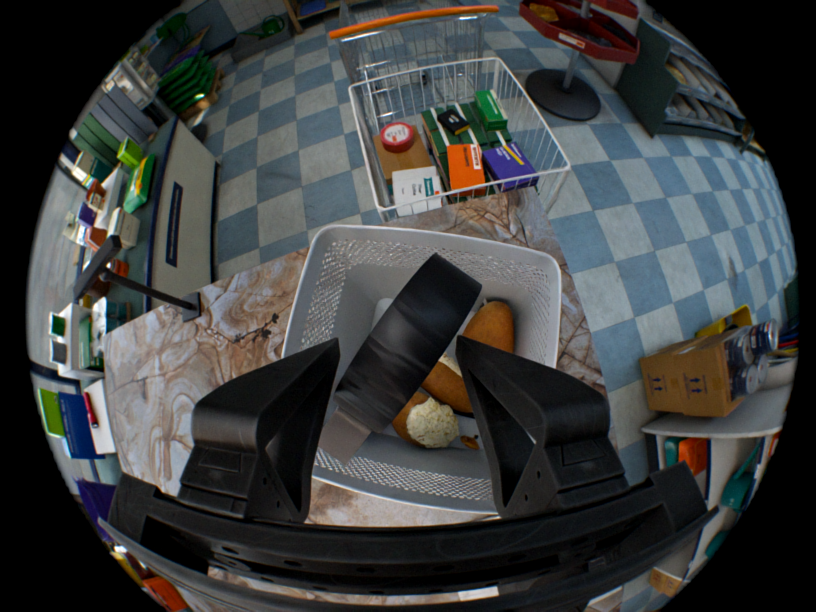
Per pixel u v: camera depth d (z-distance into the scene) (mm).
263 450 70
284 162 1840
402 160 1115
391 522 544
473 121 1034
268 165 1853
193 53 1670
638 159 1605
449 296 126
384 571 52
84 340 960
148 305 1084
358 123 867
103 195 1102
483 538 53
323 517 557
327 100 1925
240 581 530
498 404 117
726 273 1392
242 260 1726
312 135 1863
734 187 1487
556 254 616
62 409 727
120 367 682
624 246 1509
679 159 1578
